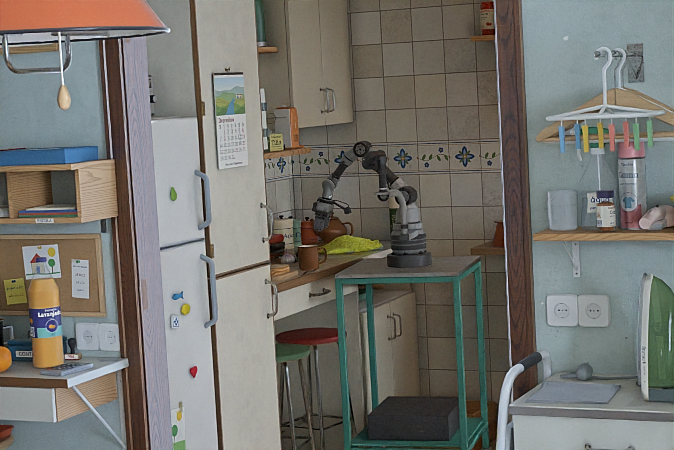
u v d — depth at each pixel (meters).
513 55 3.758
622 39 3.650
